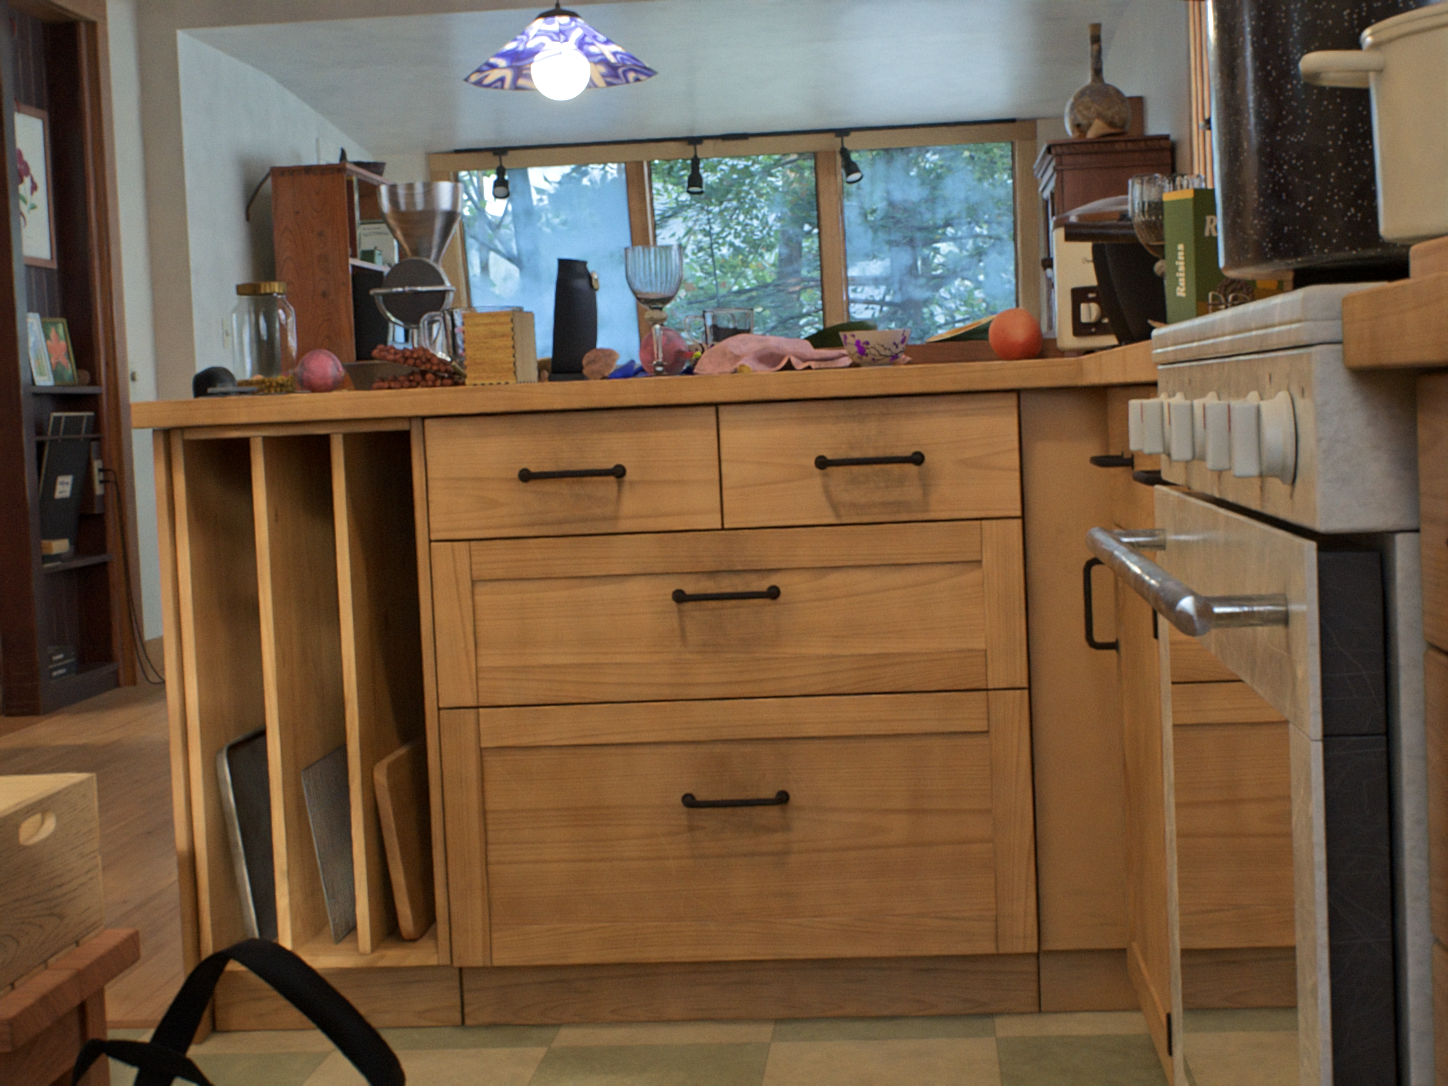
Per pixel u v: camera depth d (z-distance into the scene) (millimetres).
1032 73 10071
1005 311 3399
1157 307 2755
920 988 3296
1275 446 1229
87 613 7981
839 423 3186
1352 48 1572
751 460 3199
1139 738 2840
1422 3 1546
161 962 3843
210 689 3366
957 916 3215
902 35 9264
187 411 3237
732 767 3234
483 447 3228
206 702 3345
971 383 3146
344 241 9067
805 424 3189
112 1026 3429
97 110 7917
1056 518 3191
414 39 8820
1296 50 1602
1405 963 1186
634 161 11264
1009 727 3192
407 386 3251
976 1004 3291
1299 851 1233
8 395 7202
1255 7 1631
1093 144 7402
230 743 3381
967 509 3178
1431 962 1181
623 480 3215
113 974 2148
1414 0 1548
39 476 7637
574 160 11276
